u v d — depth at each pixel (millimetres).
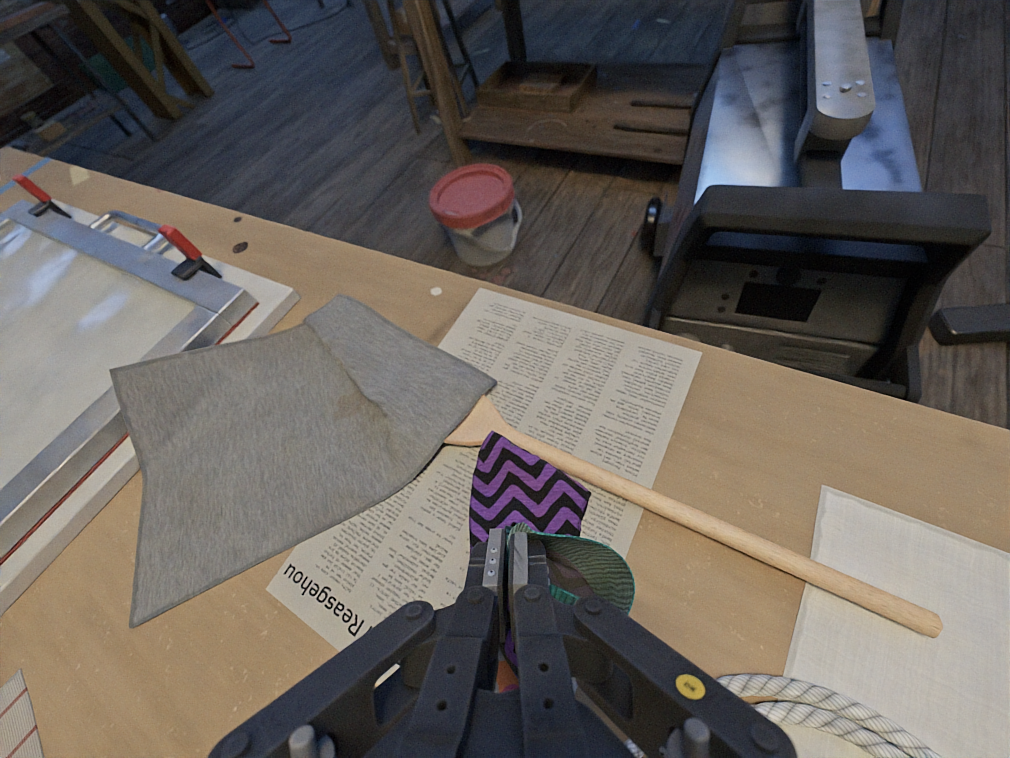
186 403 381
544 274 1624
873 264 450
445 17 2842
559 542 192
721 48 757
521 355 357
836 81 451
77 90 4013
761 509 261
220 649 275
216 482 344
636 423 305
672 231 674
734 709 93
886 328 522
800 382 300
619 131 1736
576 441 306
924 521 242
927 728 198
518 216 1737
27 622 310
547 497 280
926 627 209
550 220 1789
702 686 99
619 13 2791
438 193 1603
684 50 2364
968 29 1976
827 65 470
